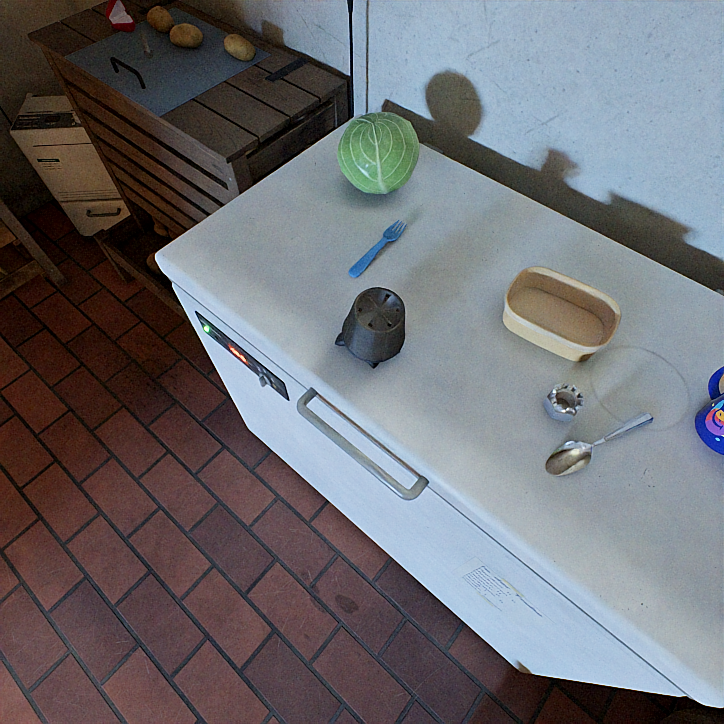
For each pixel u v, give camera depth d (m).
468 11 0.885
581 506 0.636
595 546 0.610
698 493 0.644
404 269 0.852
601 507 0.635
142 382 1.709
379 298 0.684
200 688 1.240
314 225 0.910
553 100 0.890
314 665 1.265
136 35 1.272
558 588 0.618
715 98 0.727
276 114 1.088
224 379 1.254
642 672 0.630
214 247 0.881
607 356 0.756
